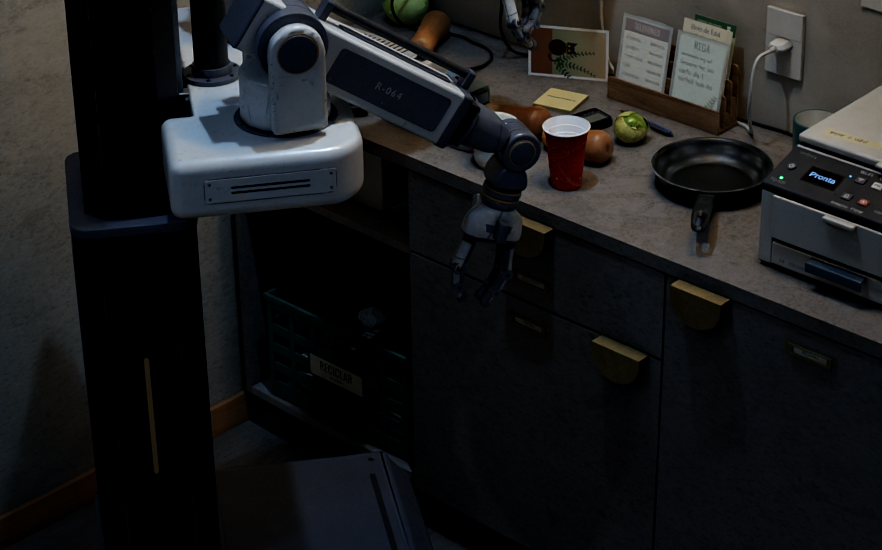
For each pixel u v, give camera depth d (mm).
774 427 3091
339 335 3902
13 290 3702
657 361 3242
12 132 3613
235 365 4158
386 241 3701
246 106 2920
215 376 4125
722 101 3551
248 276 4064
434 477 3758
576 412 3419
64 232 3754
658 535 3351
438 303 3607
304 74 2851
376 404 3942
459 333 3588
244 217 4015
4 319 3704
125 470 3188
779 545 3149
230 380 4159
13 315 3716
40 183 3686
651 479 3327
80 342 3847
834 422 2996
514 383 3516
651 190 3382
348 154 2869
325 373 3966
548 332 3413
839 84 3437
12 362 3742
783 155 3473
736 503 3196
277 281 4126
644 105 3668
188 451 3189
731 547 3230
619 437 3357
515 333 3478
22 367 3761
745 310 3071
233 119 2960
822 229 3005
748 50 3566
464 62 3916
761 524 3166
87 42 2953
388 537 3377
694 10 3634
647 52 3658
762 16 3522
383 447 3904
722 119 3563
